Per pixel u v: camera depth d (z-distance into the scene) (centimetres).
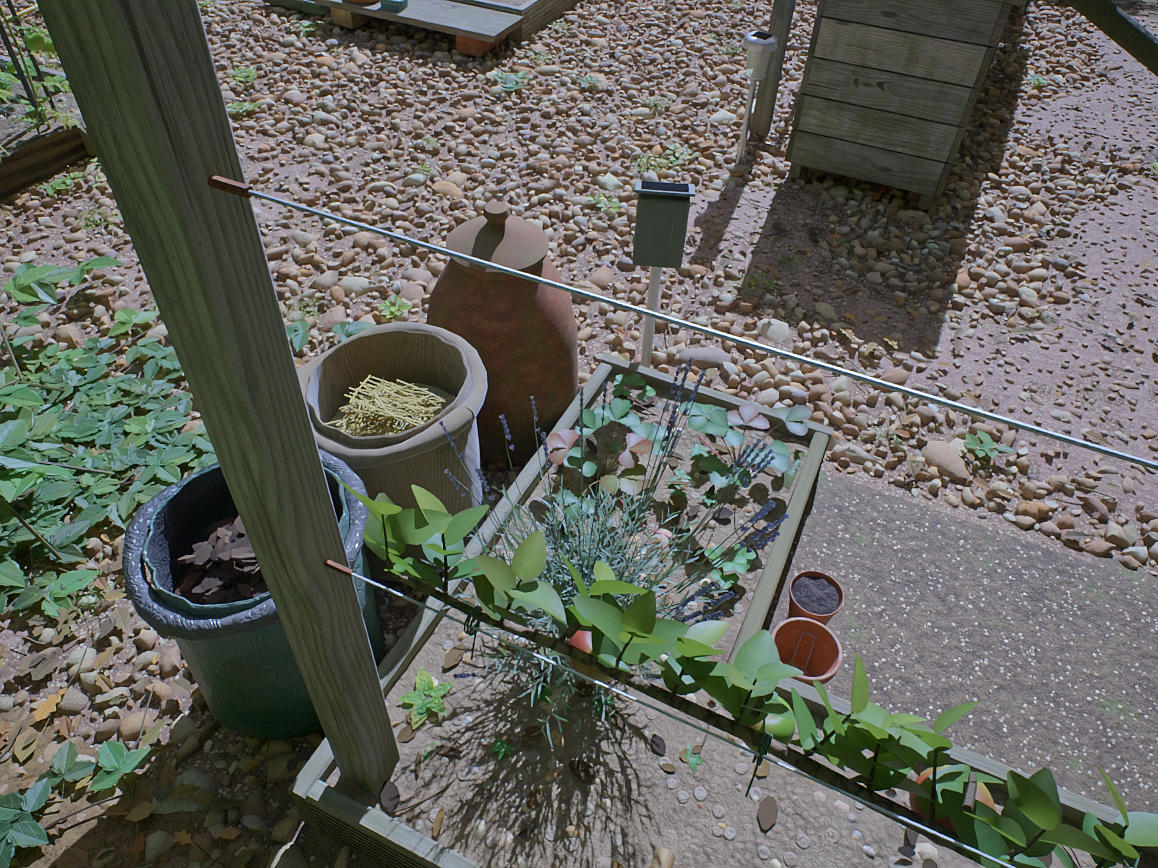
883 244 233.3
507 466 170.9
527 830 110.9
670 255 166.2
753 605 133.8
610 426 167.2
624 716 122.7
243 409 64.1
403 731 119.9
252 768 125.5
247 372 62.5
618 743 120.0
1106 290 218.8
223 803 119.3
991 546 157.9
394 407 133.1
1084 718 133.9
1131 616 147.9
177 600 101.7
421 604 78.5
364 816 109.1
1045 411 185.6
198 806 120.5
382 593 148.3
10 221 227.7
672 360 196.4
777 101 299.6
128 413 175.5
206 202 53.7
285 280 214.1
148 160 50.3
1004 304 213.3
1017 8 370.9
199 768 125.6
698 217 239.4
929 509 163.9
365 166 257.4
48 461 163.8
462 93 292.5
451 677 126.2
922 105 226.7
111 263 202.9
